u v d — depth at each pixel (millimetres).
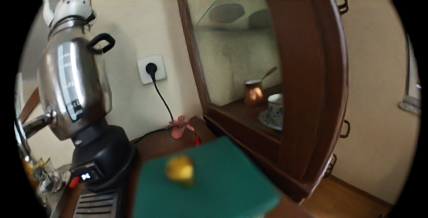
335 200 370
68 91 74
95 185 102
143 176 80
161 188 68
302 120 95
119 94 294
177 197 60
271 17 82
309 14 51
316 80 71
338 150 513
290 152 119
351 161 393
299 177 110
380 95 179
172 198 60
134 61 297
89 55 109
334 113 63
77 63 84
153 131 340
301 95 89
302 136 99
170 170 62
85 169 91
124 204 98
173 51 351
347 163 426
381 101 176
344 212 224
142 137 315
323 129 76
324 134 76
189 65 388
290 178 118
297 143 107
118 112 302
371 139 250
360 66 275
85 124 109
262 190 56
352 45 277
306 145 95
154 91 352
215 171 80
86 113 110
